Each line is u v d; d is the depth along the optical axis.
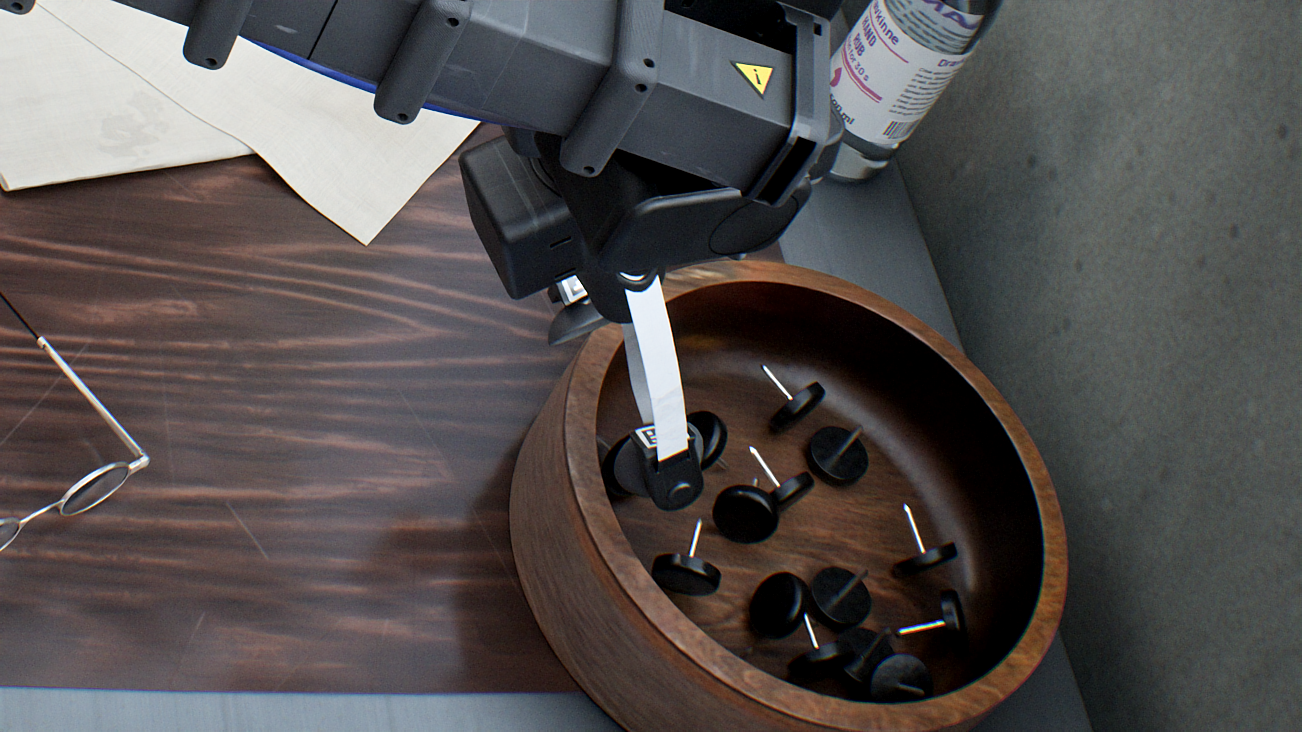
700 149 0.663
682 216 0.709
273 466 1.023
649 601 0.949
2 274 1.044
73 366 1.023
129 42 1.163
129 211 1.094
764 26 0.731
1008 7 1.289
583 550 0.970
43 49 1.143
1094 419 1.169
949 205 1.321
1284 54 1.066
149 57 1.160
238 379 1.049
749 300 1.107
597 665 0.979
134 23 1.172
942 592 1.045
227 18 0.634
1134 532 1.126
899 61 1.206
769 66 0.667
